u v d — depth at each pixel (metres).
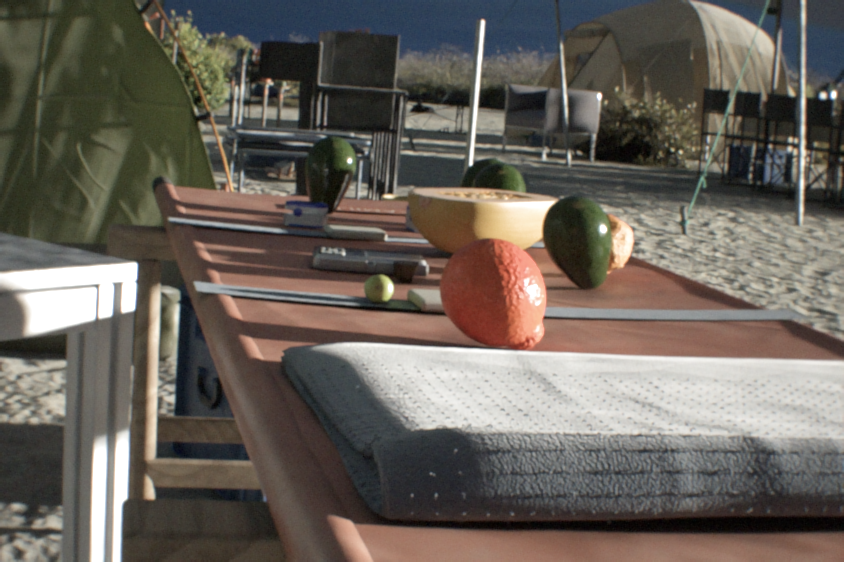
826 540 0.682
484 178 1.828
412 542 0.622
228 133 14.357
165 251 1.908
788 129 12.617
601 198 9.749
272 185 8.616
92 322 1.134
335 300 1.254
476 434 0.673
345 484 0.700
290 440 0.760
